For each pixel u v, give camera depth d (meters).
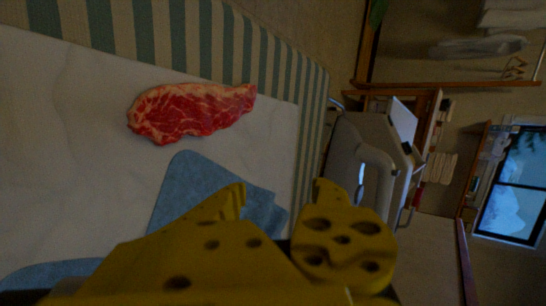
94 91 0.163
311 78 0.388
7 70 0.131
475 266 2.963
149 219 0.216
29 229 0.153
